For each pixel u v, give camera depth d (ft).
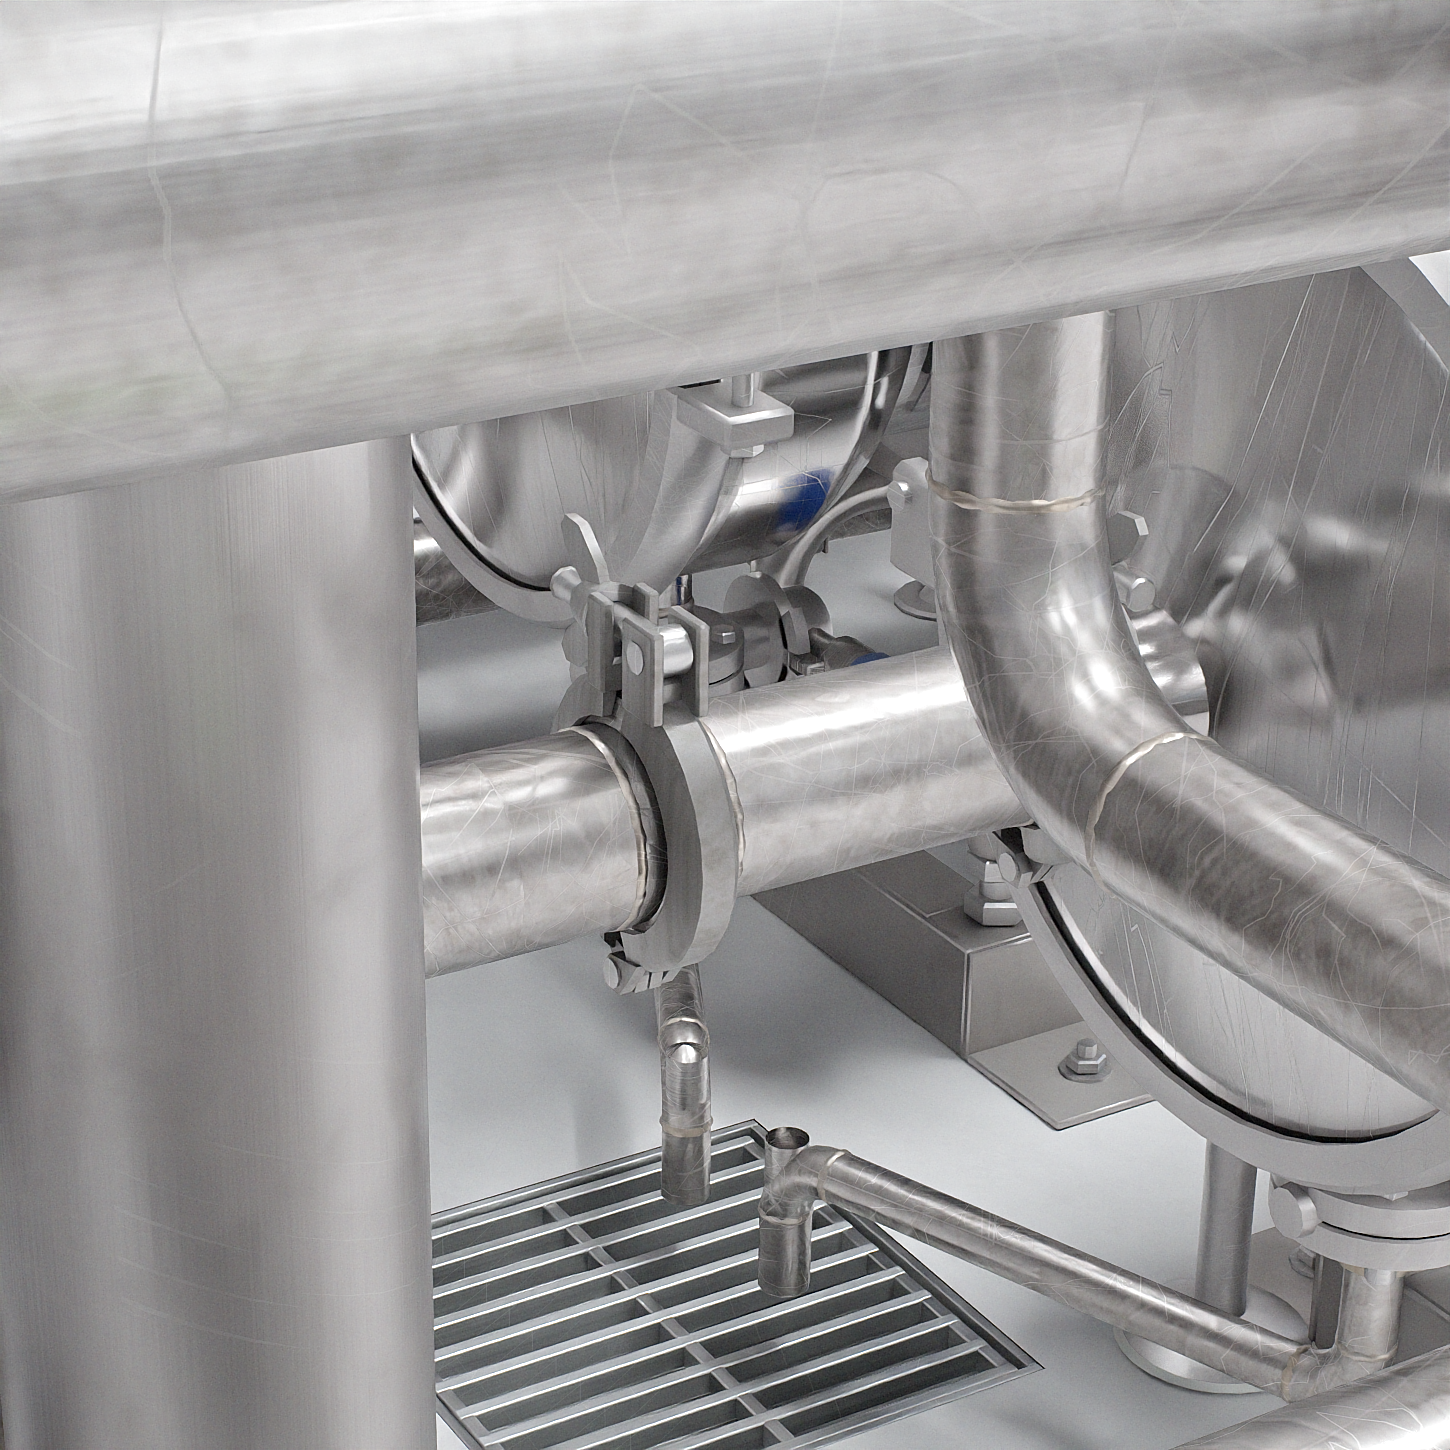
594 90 0.596
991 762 2.860
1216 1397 3.978
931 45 0.629
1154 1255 4.249
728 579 6.289
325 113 0.572
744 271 0.626
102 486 0.608
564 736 2.740
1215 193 0.677
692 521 4.058
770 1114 4.547
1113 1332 4.095
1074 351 2.324
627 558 4.108
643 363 0.636
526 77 0.589
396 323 0.593
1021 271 0.668
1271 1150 3.163
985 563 2.379
